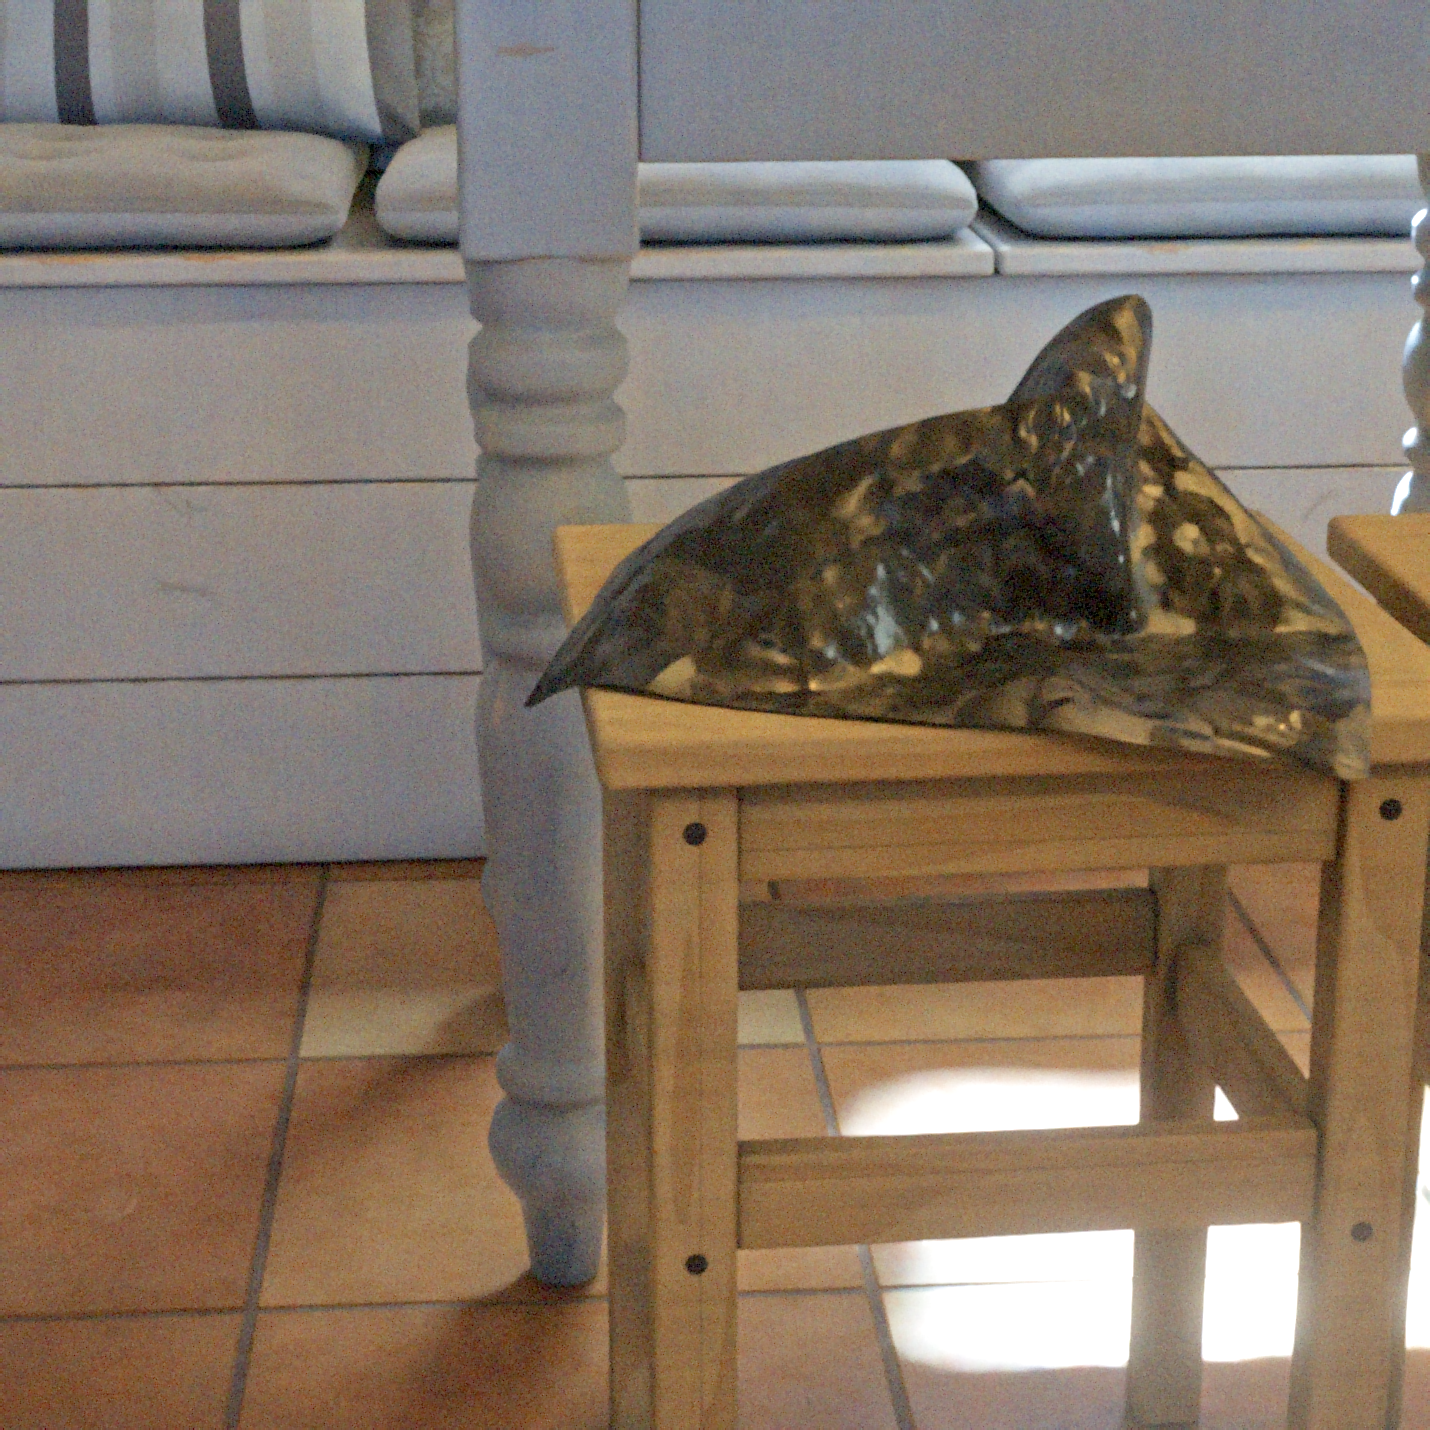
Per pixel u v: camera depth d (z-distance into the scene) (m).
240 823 2.229
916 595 1.122
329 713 2.209
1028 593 1.138
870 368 2.161
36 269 2.086
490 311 1.445
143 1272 1.618
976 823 1.092
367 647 2.196
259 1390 1.498
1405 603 1.248
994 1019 1.956
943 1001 1.986
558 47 1.390
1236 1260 1.631
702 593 1.119
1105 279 2.154
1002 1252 1.640
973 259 2.129
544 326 1.437
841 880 2.211
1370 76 1.434
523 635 1.482
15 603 2.168
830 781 1.053
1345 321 2.175
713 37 1.402
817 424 2.170
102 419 2.134
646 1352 1.421
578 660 1.120
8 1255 1.637
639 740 1.041
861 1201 1.132
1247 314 2.168
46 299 2.106
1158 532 1.190
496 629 1.492
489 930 2.112
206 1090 1.849
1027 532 1.131
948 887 2.196
